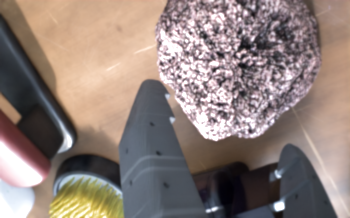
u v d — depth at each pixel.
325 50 0.195
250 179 0.222
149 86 0.136
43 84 0.249
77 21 0.223
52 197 0.313
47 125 0.251
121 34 0.220
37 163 0.234
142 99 0.130
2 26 0.230
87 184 0.267
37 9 0.225
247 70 0.161
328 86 0.205
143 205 0.107
